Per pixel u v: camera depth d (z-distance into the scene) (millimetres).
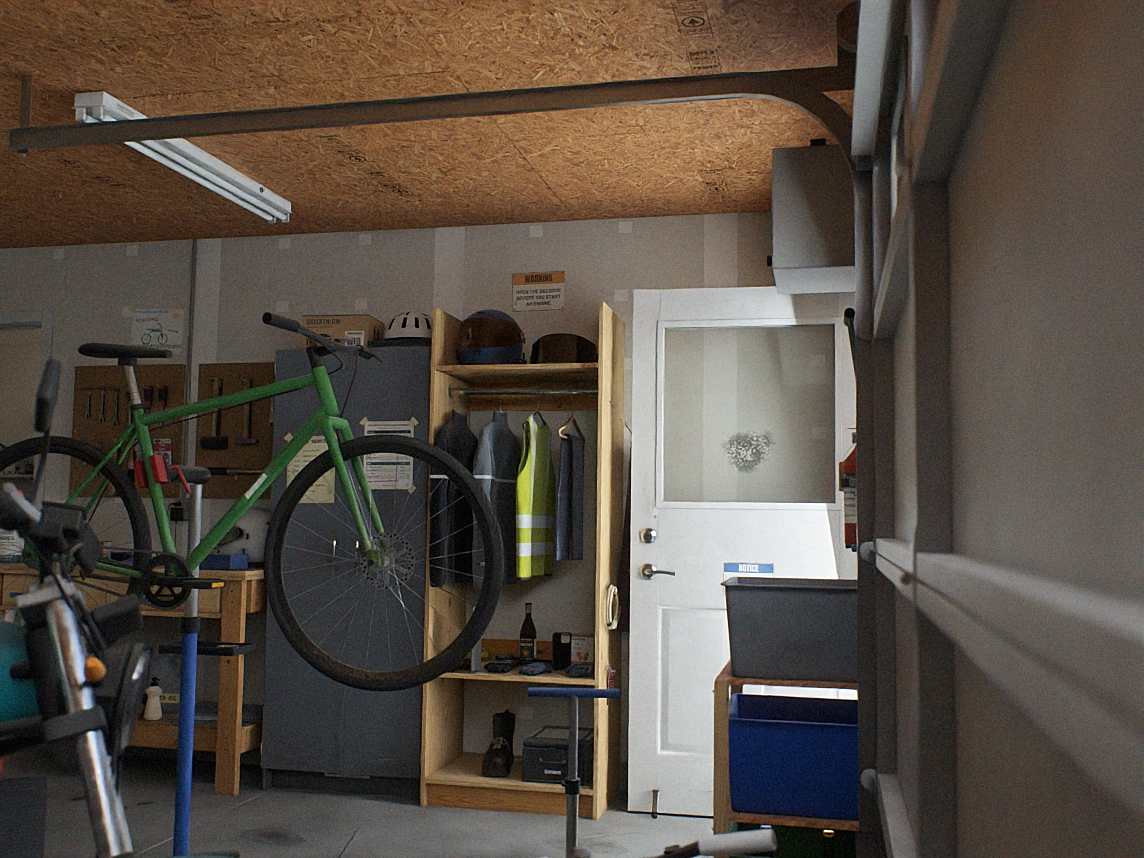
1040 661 567
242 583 4451
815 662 2768
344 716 4409
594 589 4645
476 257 4889
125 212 4770
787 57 3077
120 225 4990
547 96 2899
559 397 4726
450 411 4576
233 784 4385
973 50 992
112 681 1708
